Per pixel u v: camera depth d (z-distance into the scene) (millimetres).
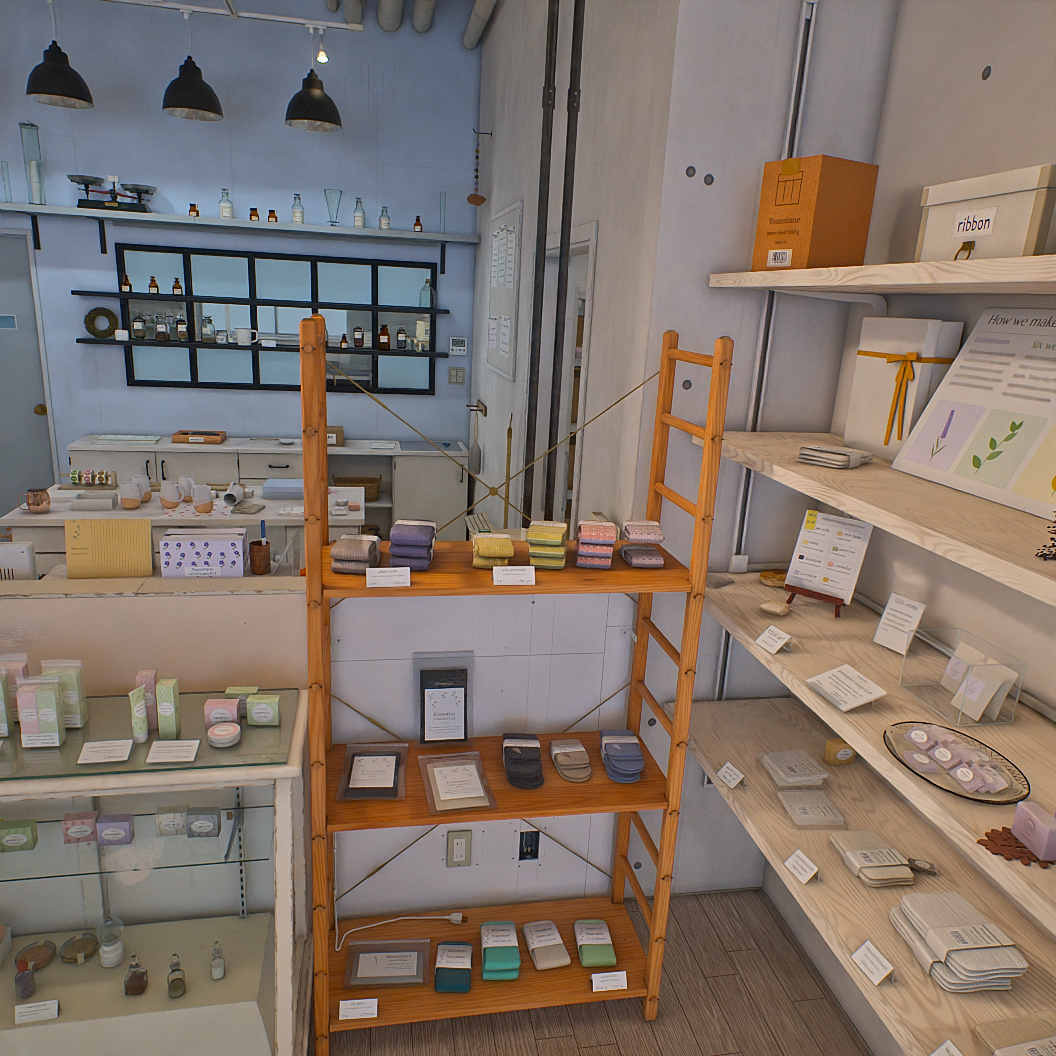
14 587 2021
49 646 2030
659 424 2092
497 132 4662
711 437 1782
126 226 5184
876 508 1438
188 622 2075
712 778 2119
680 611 2409
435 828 2372
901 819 1952
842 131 2105
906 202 2010
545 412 3830
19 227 5098
